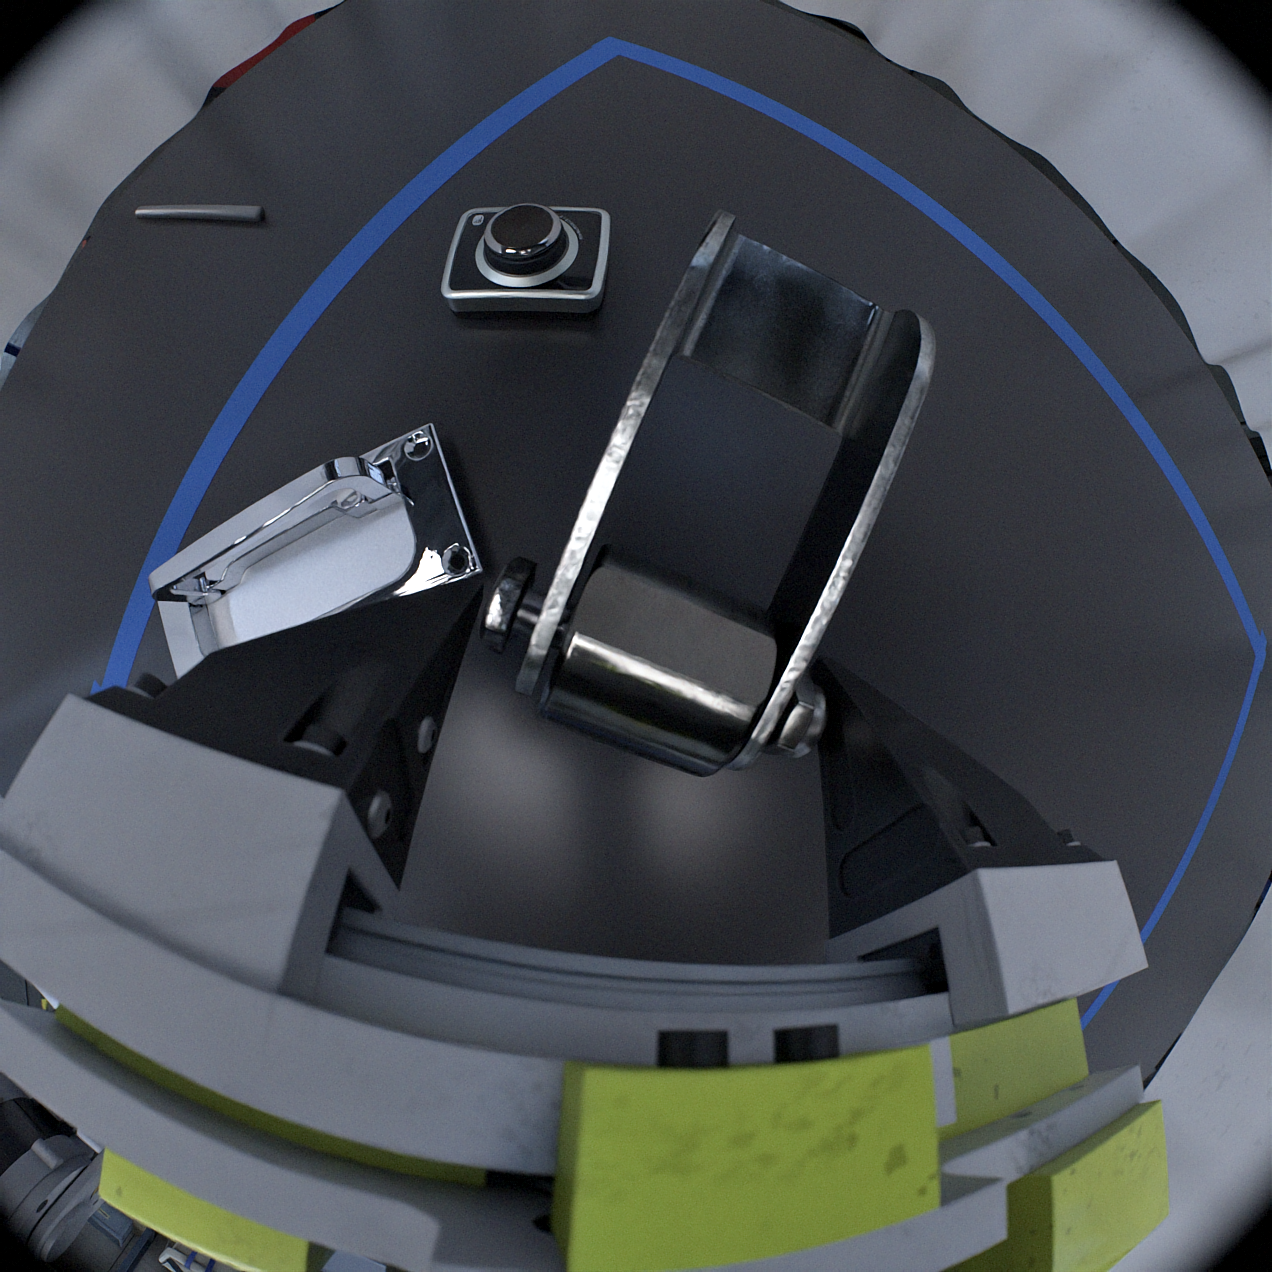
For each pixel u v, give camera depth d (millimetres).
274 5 123
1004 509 194
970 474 192
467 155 172
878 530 191
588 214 162
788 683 90
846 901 81
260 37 139
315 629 70
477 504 183
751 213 181
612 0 166
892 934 66
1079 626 199
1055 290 191
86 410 167
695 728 86
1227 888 226
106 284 161
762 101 177
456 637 87
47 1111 69
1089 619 200
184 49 105
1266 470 690
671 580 90
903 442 78
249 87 155
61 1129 69
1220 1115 139
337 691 61
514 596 90
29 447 164
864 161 182
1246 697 214
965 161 184
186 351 170
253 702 52
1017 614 197
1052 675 200
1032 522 195
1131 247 187
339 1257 742
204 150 158
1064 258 190
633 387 76
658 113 176
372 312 176
